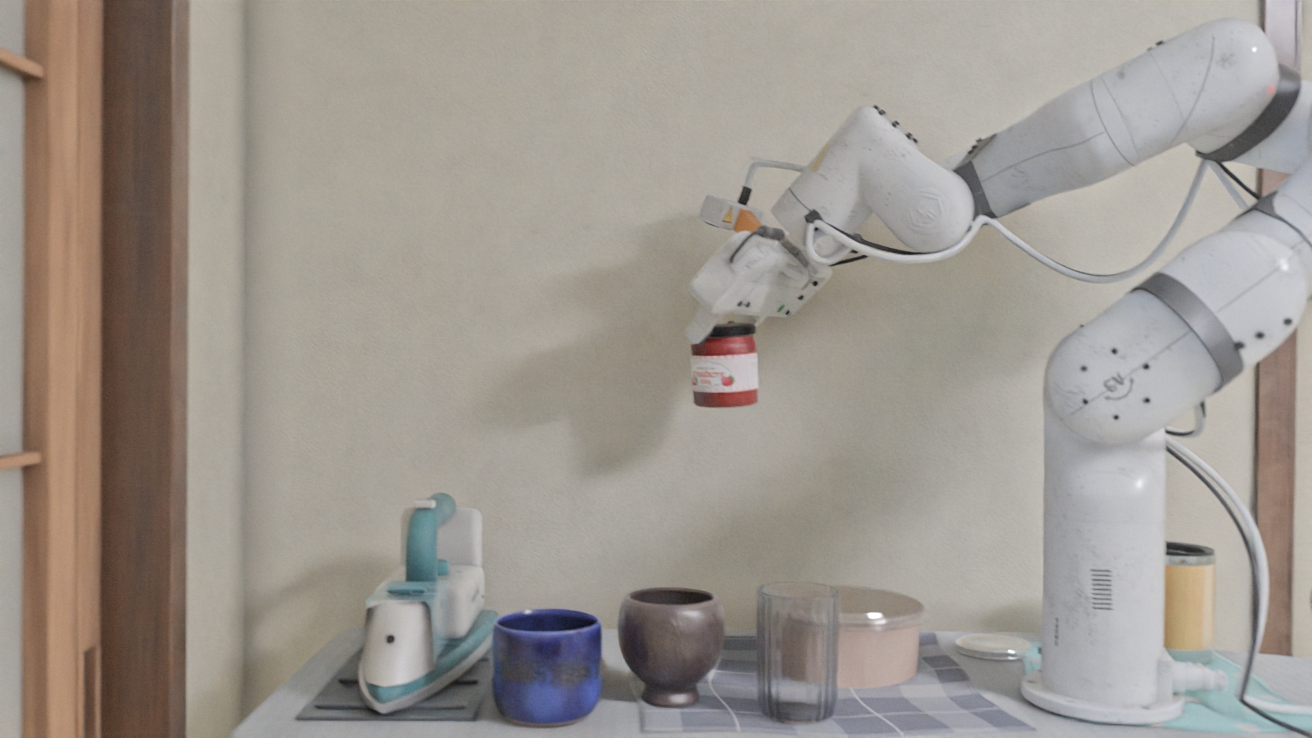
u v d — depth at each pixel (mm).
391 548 1234
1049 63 1234
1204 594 1060
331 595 1234
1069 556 925
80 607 792
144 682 824
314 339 1231
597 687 897
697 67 1231
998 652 1080
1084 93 967
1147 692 912
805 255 1120
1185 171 1236
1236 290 815
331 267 1231
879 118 1019
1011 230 1235
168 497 823
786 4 1231
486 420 1234
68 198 704
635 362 1234
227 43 1171
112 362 821
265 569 1234
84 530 796
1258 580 977
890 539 1238
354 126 1229
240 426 1219
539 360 1233
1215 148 1014
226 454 1179
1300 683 1018
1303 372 1273
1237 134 983
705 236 1233
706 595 969
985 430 1237
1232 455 1240
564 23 1230
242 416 1225
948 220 991
